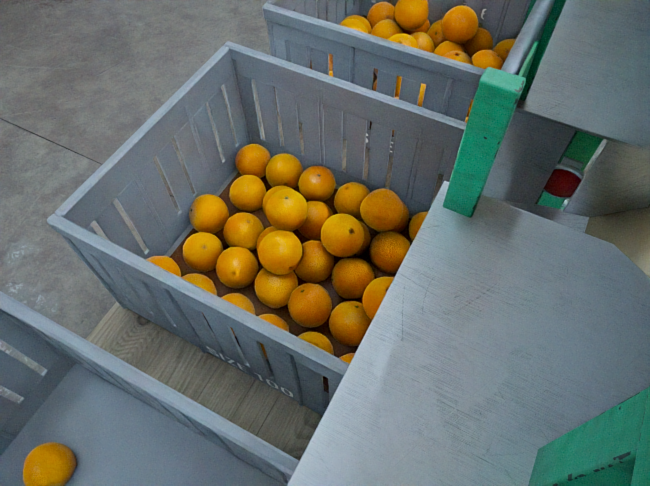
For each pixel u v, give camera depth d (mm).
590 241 398
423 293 375
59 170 1284
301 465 312
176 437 710
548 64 515
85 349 526
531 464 311
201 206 839
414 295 375
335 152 881
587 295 373
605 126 466
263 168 920
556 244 397
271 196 798
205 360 776
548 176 527
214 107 834
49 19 1637
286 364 604
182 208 867
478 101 321
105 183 669
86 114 1394
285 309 799
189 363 774
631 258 501
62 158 1306
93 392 746
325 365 516
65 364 750
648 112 475
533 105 483
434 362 347
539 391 335
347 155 871
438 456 314
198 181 879
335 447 318
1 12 1662
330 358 517
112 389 748
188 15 1638
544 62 517
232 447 606
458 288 377
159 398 500
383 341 355
